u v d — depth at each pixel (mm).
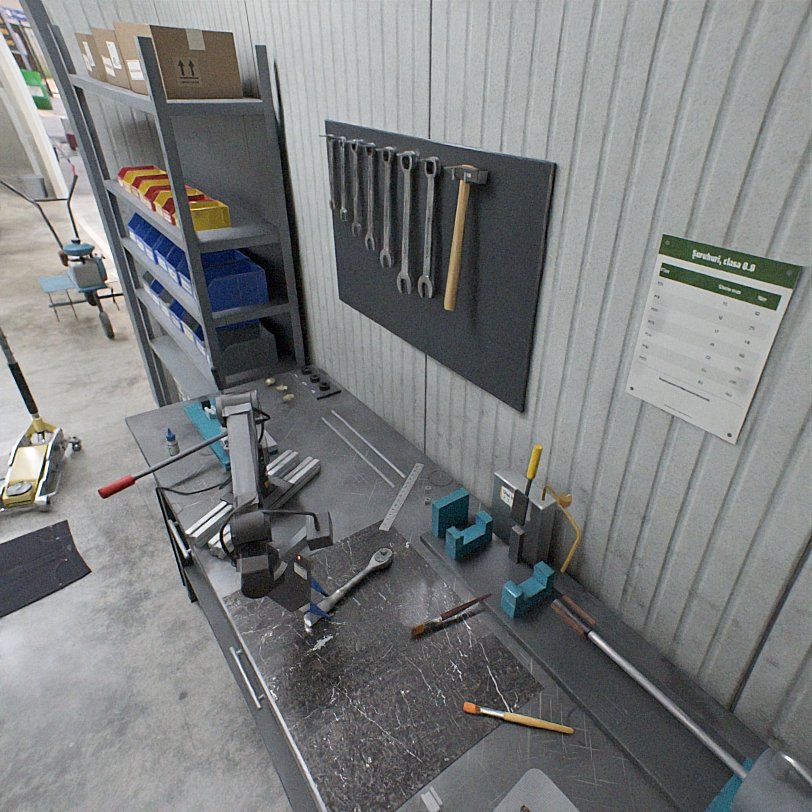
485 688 1117
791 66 740
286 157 1972
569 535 1348
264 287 2170
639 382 1047
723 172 830
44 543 2618
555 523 1376
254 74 1976
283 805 1739
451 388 1567
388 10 1315
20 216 7515
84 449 3238
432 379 1635
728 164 821
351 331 1975
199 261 1933
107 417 3520
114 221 3003
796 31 731
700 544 1055
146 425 1886
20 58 21459
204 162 2573
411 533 1469
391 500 1577
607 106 944
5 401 3666
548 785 976
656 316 978
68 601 2358
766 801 861
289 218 2107
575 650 1170
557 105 1021
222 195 2515
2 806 1800
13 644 2206
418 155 1360
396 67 1351
